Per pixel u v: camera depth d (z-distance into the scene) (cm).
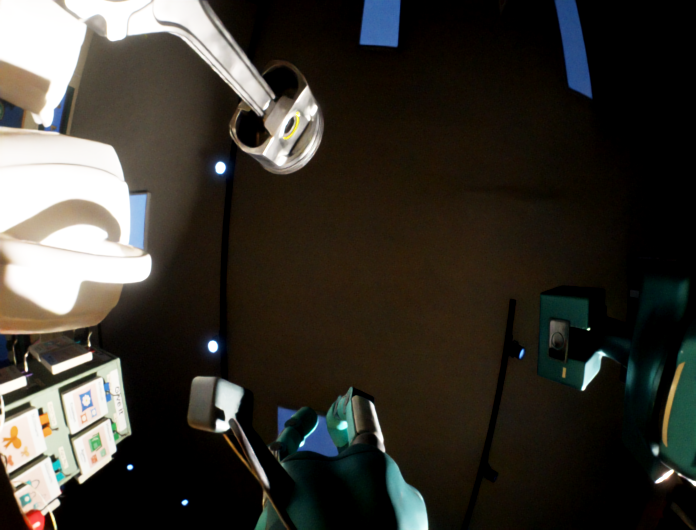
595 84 143.7
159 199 168.1
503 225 156.9
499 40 147.5
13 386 27.7
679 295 13.8
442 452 168.8
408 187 158.7
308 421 21.9
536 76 147.7
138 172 167.9
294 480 10.1
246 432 9.4
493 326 161.4
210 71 159.5
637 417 15.7
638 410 15.6
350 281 164.2
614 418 160.3
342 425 21.1
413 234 160.4
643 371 15.7
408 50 152.3
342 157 159.5
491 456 167.4
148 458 187.4
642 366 16.1
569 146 149.9
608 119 145.1
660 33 128.9
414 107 155.0
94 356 64.1
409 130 156.3
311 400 170.8
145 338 176.9
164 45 159.4
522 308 159.6
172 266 170.8
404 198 159.3
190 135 163.5
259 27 155.1
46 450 34.1
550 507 168.5
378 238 161.7
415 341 164.6
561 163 151.3
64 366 45.5
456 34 149.3
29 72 6.1
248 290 168.2
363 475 10.6
